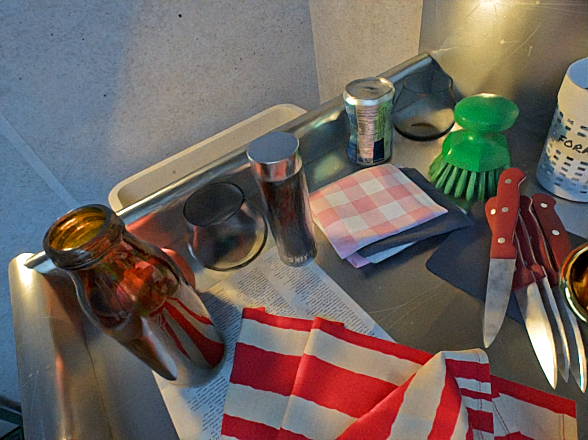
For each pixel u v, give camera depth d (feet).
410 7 2.112
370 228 1.364
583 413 0.896
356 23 2.541
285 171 1.010
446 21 1.803
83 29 2.062
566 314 1.027
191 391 1.085
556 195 1.415
